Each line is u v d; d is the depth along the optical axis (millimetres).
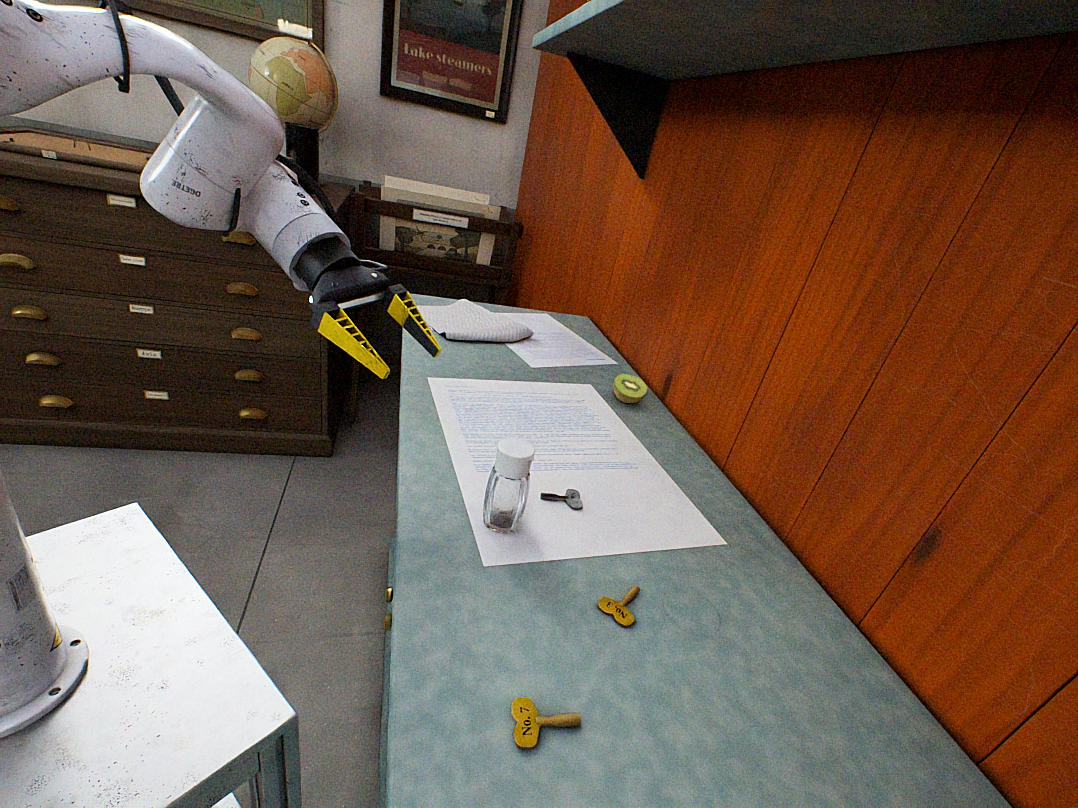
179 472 1720
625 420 846
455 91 2047
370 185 2080
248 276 1588
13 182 1355
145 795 445
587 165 1435
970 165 462
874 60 564
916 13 424
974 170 458
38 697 485
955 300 467
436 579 476
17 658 456
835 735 417
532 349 1045
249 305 1631
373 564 1542
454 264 2030
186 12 1762
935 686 461
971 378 450
